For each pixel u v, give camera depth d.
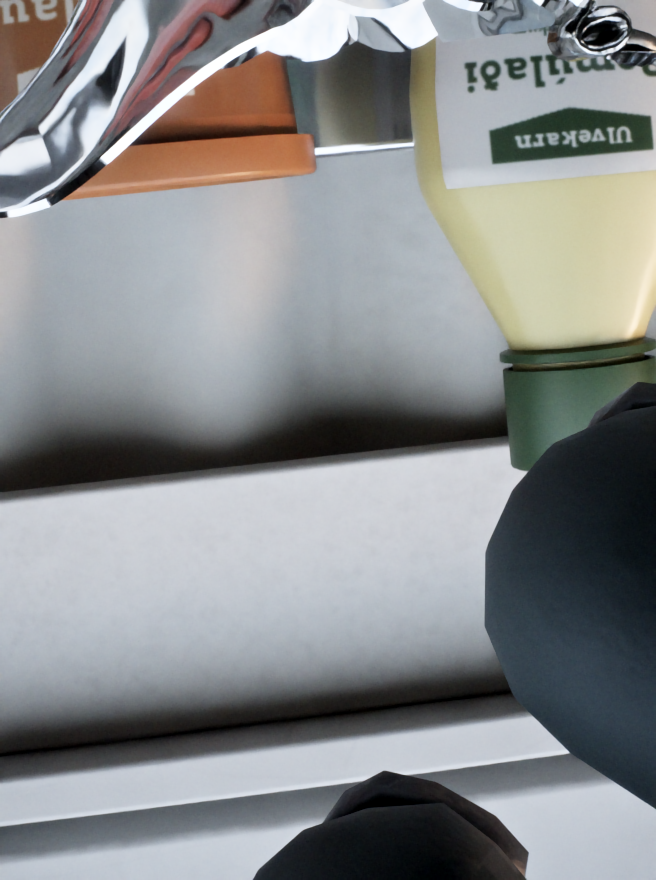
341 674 0.667
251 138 0.509
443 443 0.680
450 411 0.689
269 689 0.664
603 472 0.097
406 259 0.688
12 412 0.674
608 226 0.537
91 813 0.634
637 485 0.096
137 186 0.497
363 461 0.663
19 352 0.675
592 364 0.544
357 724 0.654
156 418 0.683
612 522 0.095
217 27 0.185
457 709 0.660
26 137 0.192
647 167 0.534
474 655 0.672
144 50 0.191
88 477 0.691
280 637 0.663
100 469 0.692
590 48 0.209
